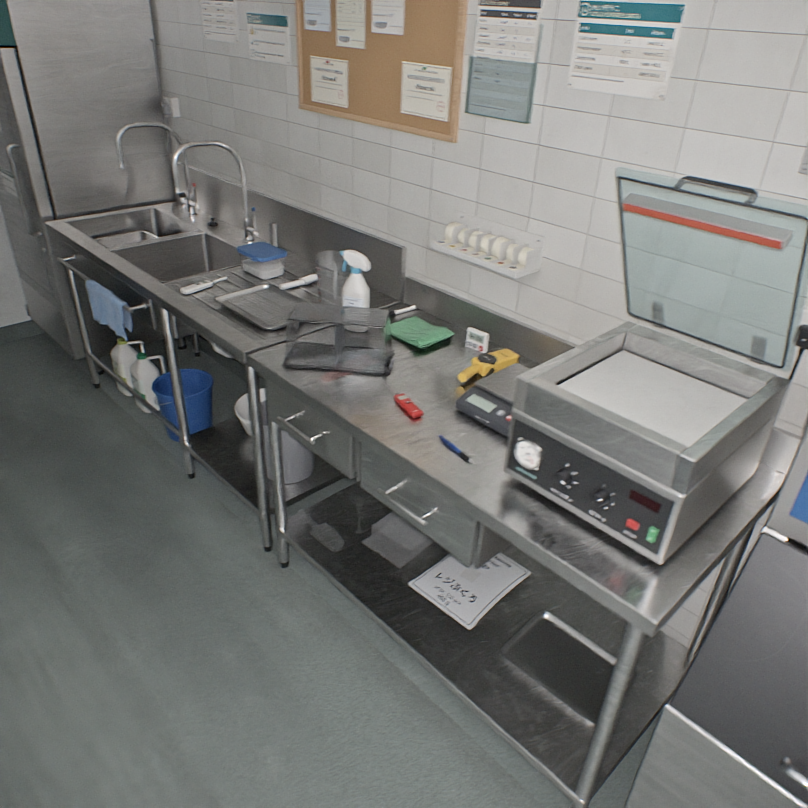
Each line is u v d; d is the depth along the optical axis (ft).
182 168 10.823
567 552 4.381
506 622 6.657
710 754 4.108
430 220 7.255
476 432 5.569
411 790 5.835
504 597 6.939
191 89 9.952
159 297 7.736
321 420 6.033
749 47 4.531
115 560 8.025
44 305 11.579
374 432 5.500
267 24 8.147
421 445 5.369
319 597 7.671
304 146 8.431
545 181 6.042
